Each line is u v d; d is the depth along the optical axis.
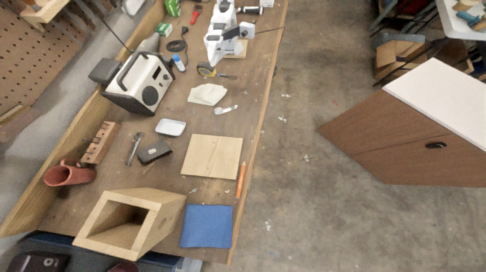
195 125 0.640
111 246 0.336
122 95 0.513
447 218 1.303
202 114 0.657
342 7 2.267
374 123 1.021
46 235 0.530
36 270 0.463
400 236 1.264
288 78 1.838
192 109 0.667
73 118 0.591
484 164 0.746
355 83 1.796
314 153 1.517
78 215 0.530
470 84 0.818
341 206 1.349
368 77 1.822
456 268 1.185
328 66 1.890
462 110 0.765
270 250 1.246
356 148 1.318
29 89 0.428
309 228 1.295
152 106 0.634
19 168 0.479
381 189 1.391
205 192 0.548
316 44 2.020
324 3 2.306
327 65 1.896
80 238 0.342
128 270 0.434
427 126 0.807
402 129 0.914
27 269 0.464
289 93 1.764
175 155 0.597
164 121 0.641
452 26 1.066
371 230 1.282
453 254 1.216
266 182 1.430
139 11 0.762
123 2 0.661
